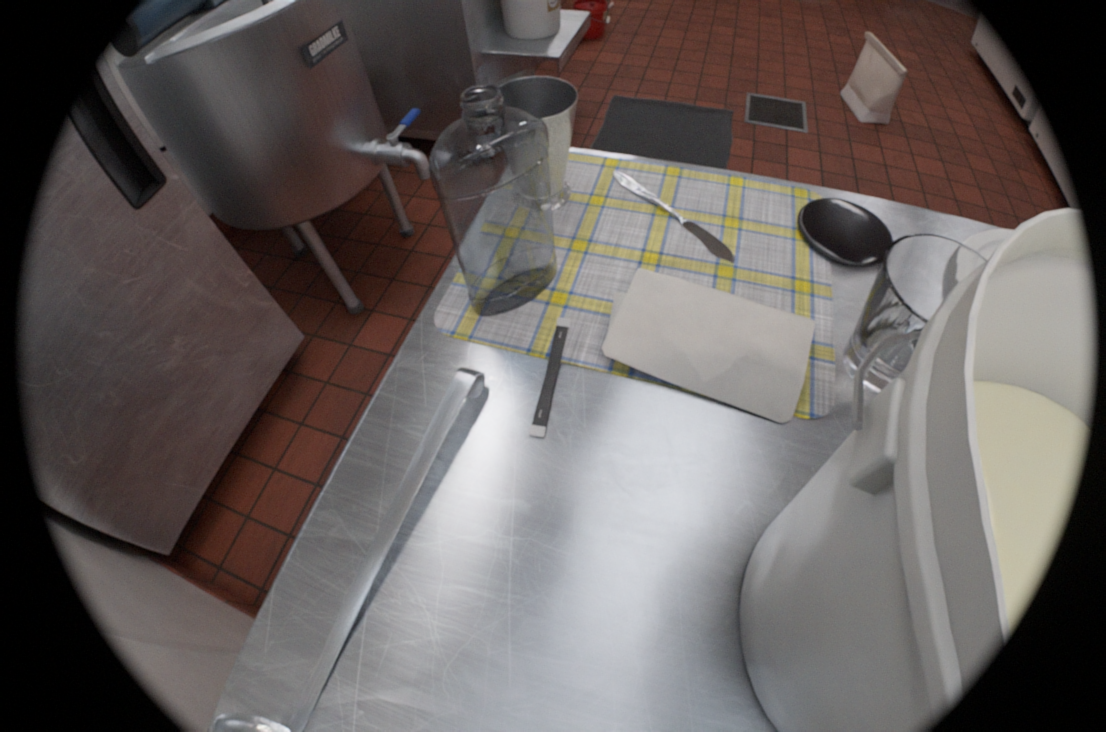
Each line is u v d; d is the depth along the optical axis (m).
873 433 0.127
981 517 0.079
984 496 0.081
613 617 0.284
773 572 0.219
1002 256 0.126
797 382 0.355
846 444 0.187
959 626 0.080
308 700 0.257
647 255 0.454
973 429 0.089
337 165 1.181
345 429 1.352
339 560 0.309
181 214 0.919
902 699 0.099
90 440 0.805
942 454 0.097
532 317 0.418
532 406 0.369
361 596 0.287
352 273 1.709
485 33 1.654
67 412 0.749
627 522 0.316
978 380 0.209
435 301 0.436
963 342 0.103
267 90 0.949
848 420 0.348
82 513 0.794
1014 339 0.184
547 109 0.465
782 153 2.003
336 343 1.531
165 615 0.653
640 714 0.252
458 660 0.273
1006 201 1.801
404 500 0.315
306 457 1.307
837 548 0.148
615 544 0.309
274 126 1.011
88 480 0.807
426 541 0.315
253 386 1.229
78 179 0.685
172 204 0.893
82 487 0.793
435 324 0.420
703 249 0.455
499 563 0.305
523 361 0.394
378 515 0.326
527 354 0.397
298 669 0.270
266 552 1.157
